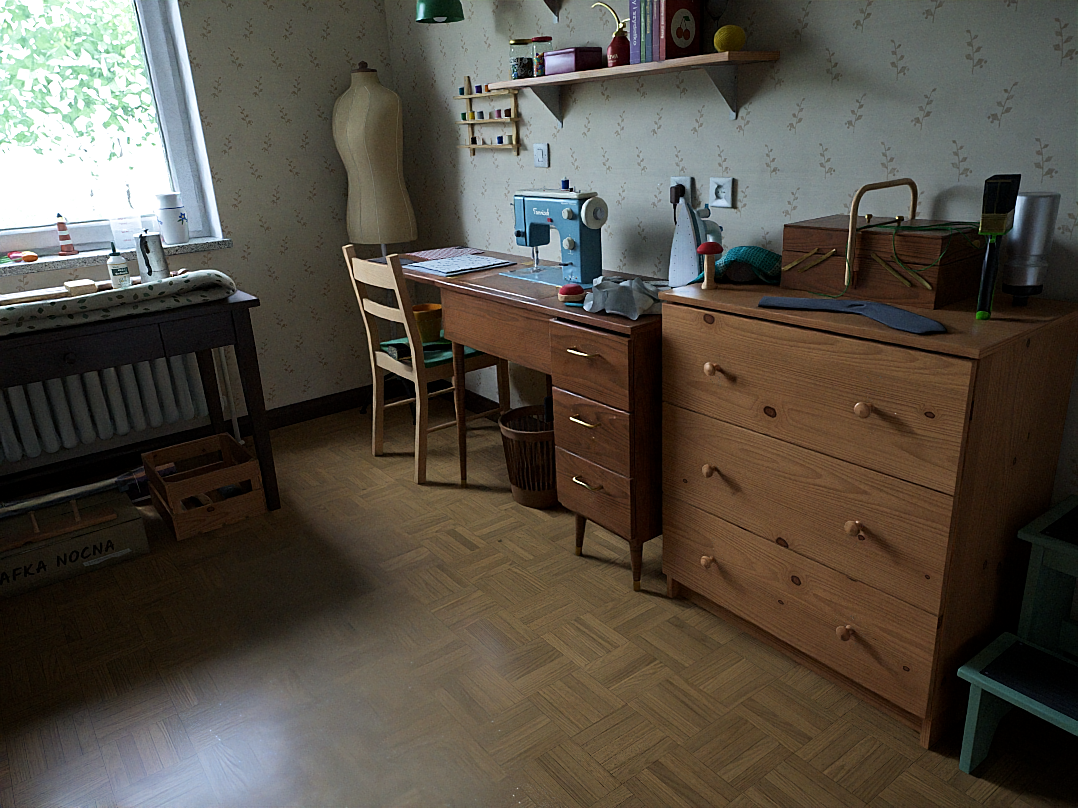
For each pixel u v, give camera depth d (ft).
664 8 6.530
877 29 5.755
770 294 5.817
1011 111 5.192
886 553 5.064
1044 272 4.956
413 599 7.237
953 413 4.491
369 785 5.222
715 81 6.690
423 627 6.824
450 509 8.894
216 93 10.196
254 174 10.701
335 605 7.219
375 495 9.345
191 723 5.877
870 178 6.059
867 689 5.654
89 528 8.002
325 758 5.469
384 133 10.300
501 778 5.213
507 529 8.382
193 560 8.145
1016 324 4.692
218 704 6.054
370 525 8.642
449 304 8.518
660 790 5.051
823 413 5.189
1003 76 5.182
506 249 10.227
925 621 4.959
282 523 8.805
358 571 7.753
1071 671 4.801
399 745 5.541
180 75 10.347
